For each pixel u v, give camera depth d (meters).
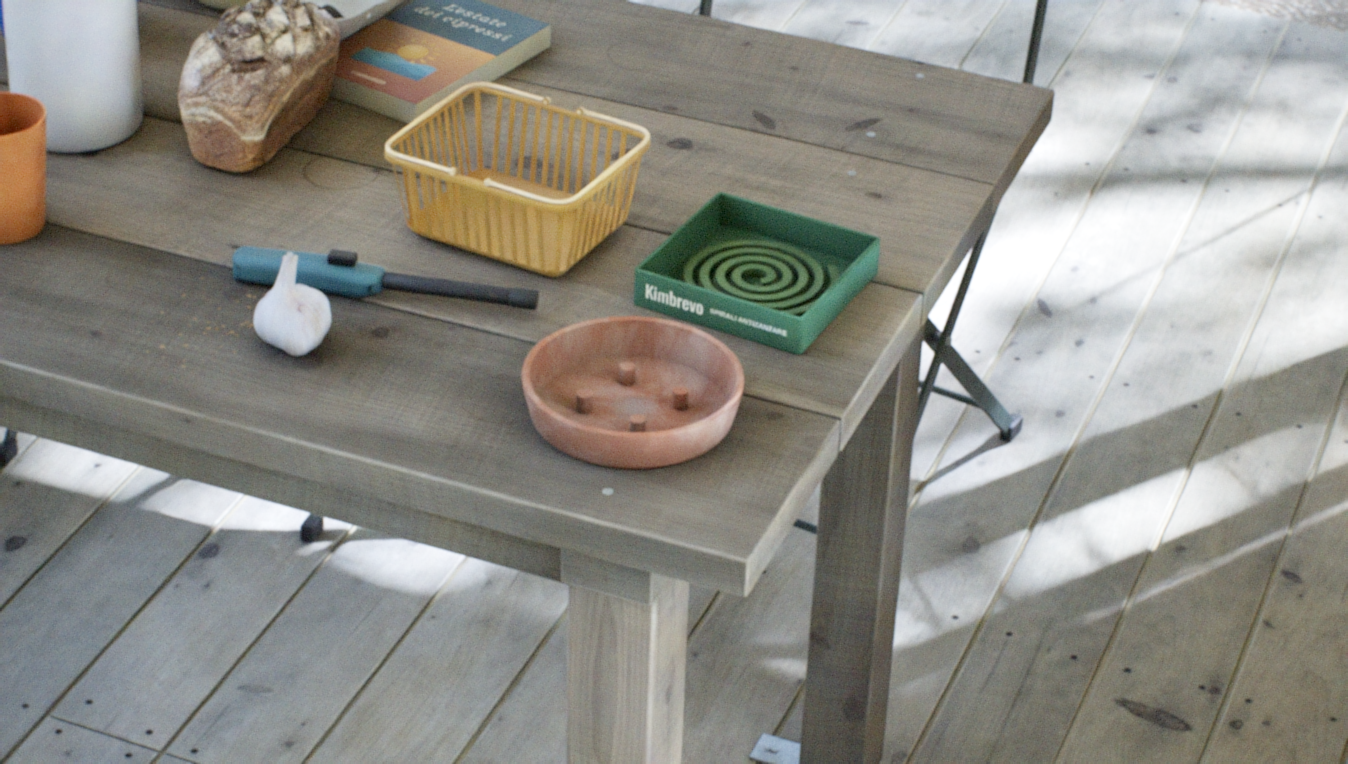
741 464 2.020
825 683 2.803
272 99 2.306
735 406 2.027
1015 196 3.900
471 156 2.377
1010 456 3.379
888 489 2.658
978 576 3.182
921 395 3.061
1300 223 3.872
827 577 2.736
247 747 2.895
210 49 2.305
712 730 2.947
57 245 2.236
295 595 3.115
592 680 2.101
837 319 2.185
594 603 2.062
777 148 2.407
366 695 2.972
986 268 3.738
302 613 3.082
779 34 2.586
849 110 2.469
